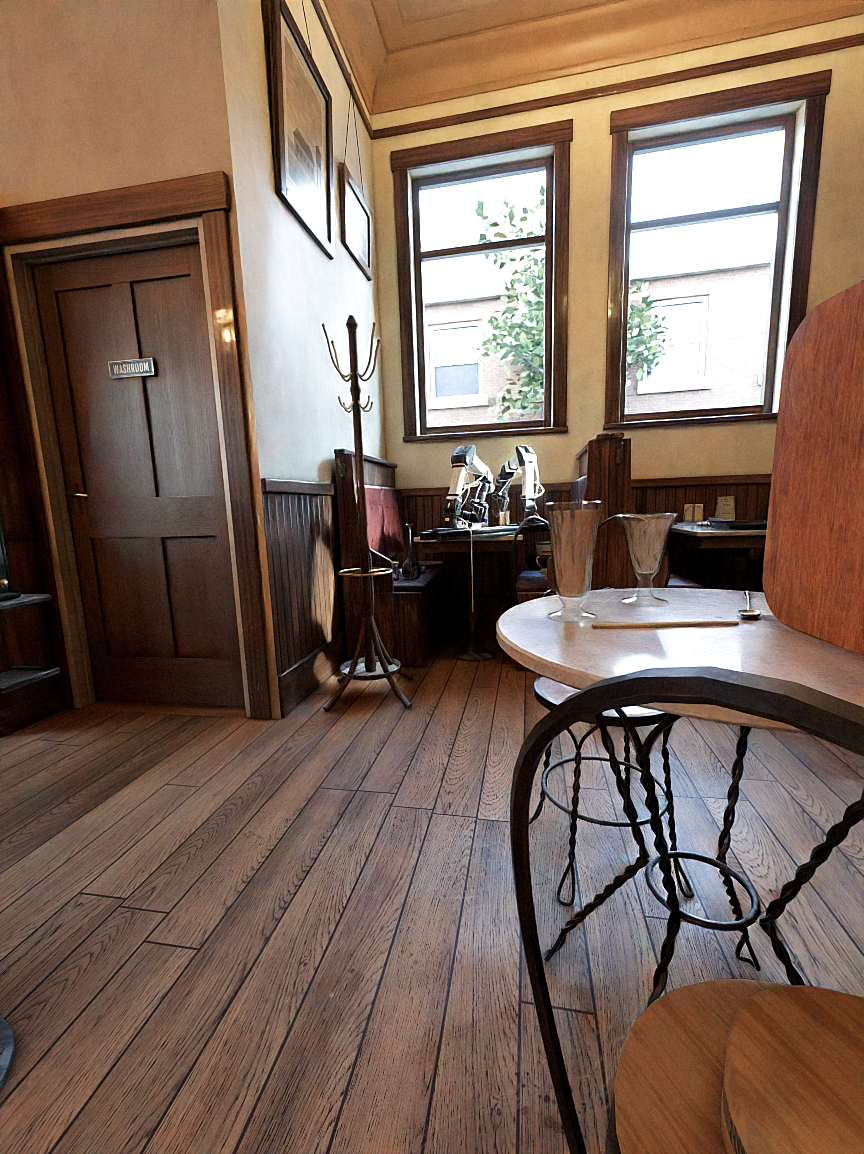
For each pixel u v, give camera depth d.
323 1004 0.940
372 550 2.803
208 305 1.981
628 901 1.155
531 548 3.752
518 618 0.769
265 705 2.202
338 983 0.980
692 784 1.614
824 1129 0.310
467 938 1.070
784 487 0.666
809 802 1.505
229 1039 0.886
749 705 0.103
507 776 1.693
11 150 2.035
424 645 2.894
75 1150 0.744
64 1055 0.872
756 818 1.437
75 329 2.209
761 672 0.502
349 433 3.079
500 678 2.639
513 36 3.127
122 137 1.940
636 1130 0.369
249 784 1.698
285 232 2.281
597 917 1.113
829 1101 0.323
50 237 2.053
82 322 2.197
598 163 3.280
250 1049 0.868
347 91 3.071
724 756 1.781
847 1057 0.347
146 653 2.412
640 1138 0.365
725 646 0.592
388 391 3.774
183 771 1.799
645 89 3.170
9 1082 0.836
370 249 3.382
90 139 1.966
